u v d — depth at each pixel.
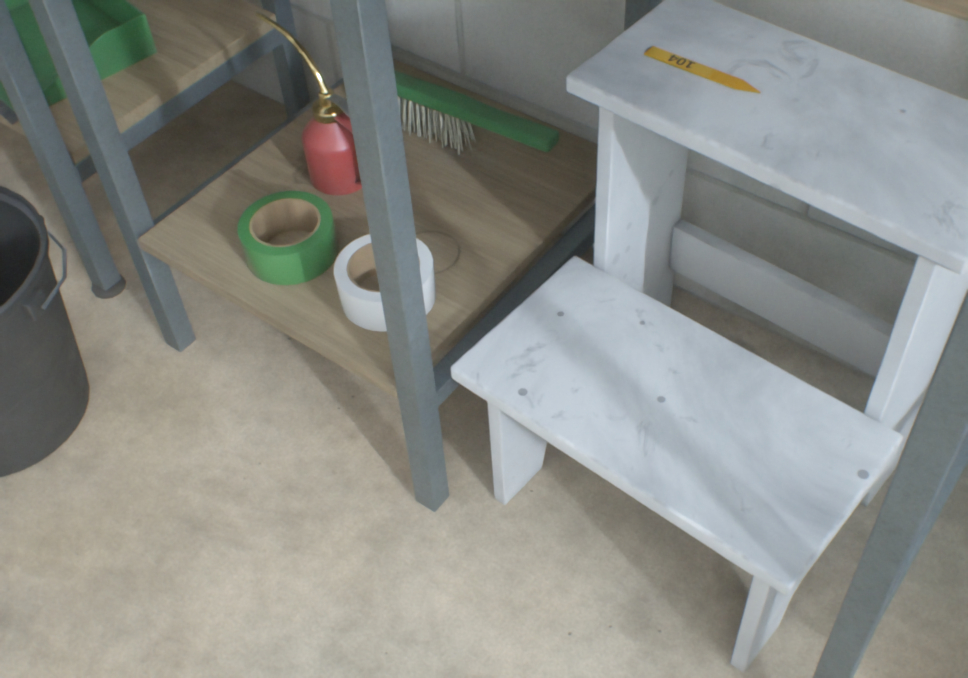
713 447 1.064
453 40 1.502
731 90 1.020
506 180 1.386
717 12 1.104
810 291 1.232
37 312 1.237
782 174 0.943
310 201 1.303
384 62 0.864
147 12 1.625
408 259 1.021
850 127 0.978
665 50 1.063
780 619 1.192
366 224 1.344
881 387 1.047
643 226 1.246
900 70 1.121
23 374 1.282
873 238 1.279
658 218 1.268
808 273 1.376
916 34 1.086
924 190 0.921
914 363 1.066
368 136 0.907
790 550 0.987
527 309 1.192
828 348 1.260
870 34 1.116
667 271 1.367
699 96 1.016
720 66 1.045
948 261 0.880
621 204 1.174
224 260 1.313
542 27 1.386
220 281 1.290
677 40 1.075
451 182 1.388
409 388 1.153
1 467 1.363
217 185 1.403
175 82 1.509
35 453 1.376
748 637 1.121
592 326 1.172
